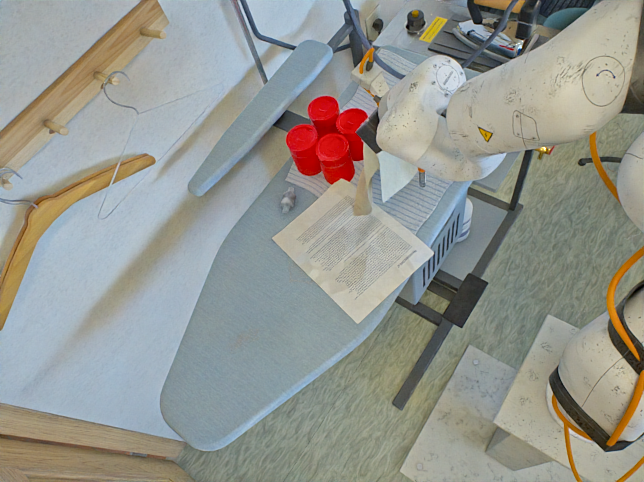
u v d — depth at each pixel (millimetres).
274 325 946
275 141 1402
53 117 814
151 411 1510
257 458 1713
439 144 615
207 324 978
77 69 811
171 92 1017
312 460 1672
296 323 939
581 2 2304
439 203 999
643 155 313
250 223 1074
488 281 1843
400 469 1591
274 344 928
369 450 1649
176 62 993
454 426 1618
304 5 1238
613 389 411
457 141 495
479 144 471
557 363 798
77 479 1137
